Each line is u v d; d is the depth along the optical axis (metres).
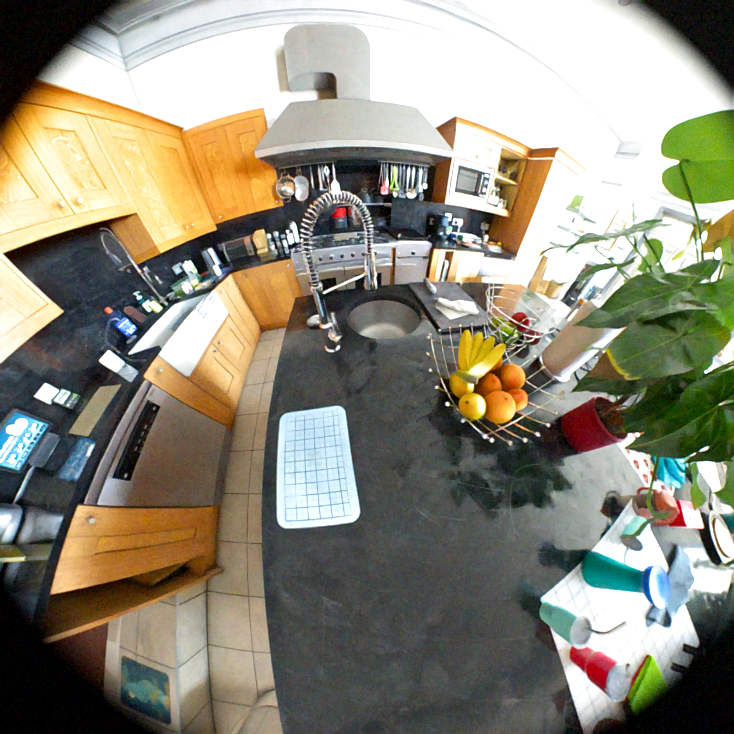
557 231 2.046
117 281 0.552
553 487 0.259
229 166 0.922
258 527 0.729
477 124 0.807
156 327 0.806
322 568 0.193
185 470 0.599
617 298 0.130
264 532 0.223
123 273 0.586
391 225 1.827
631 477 0.215
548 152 0.826
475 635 0.104
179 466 0.573
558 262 2.604
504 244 1.841
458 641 0.101
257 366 1.620
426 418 0.404
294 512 0.256
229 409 1.125
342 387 0.462
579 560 0.144
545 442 0.334
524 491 0.268
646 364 0.086
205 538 0.522
